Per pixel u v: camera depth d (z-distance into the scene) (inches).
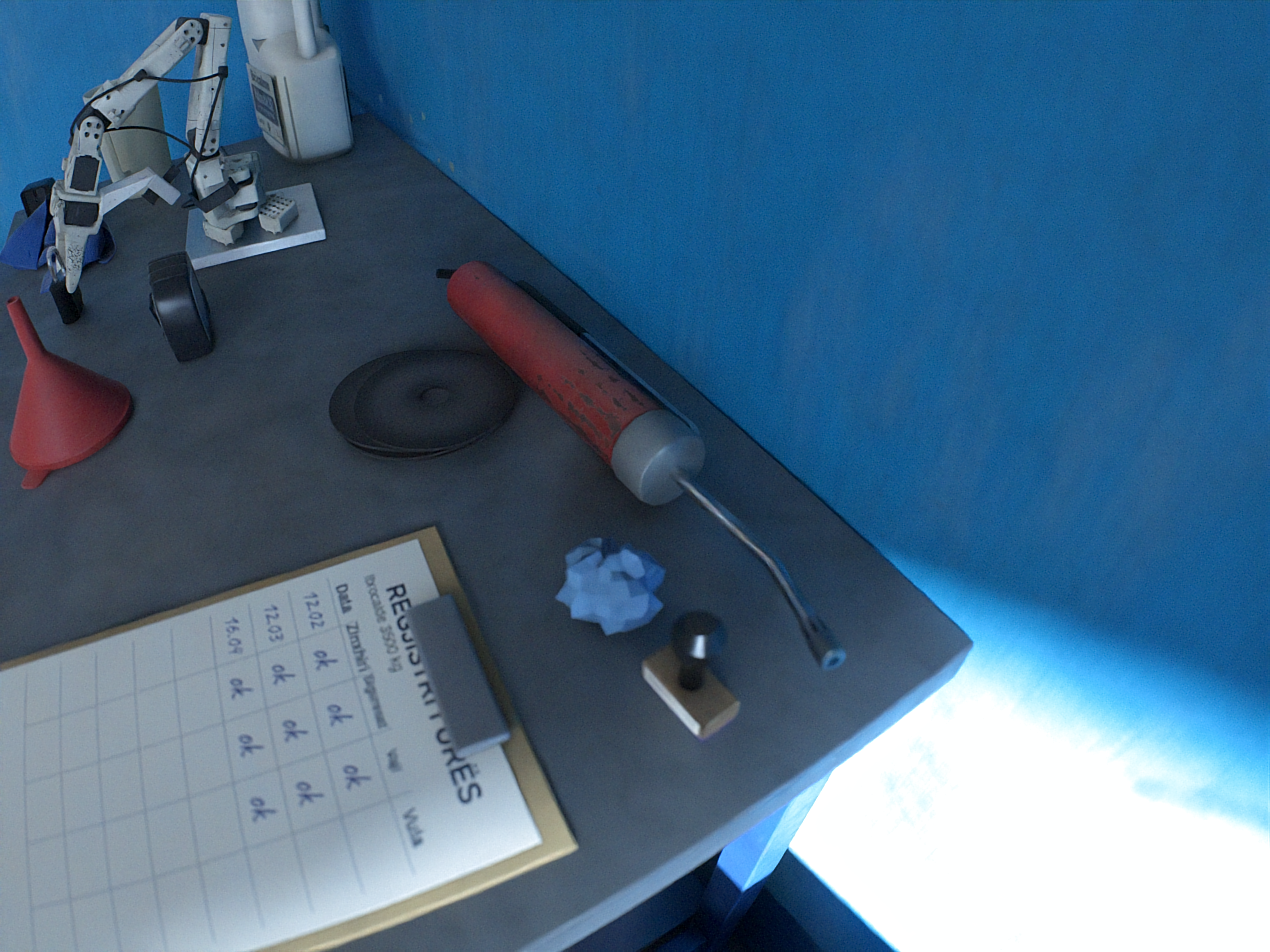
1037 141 11.41
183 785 13.13
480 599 17.29
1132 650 12.96
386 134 42.06
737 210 19.06
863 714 15.22
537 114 26.57
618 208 24.12
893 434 17.08
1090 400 12.31
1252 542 10.17
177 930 10.96
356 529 18.79
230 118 47.39
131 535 18.25
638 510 19.60
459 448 21.09
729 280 20.45
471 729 14.26
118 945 10.51
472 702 14.72
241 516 18.96
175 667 15.16
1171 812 12.81
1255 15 7.33
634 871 12.73
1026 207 12.10
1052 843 16.28
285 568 17.73
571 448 21.36
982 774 17.98
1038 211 11.92
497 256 30.10
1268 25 7.23
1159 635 12.32
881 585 17.86
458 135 34.07
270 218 30.29
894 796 21.88
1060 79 10.56
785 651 16.42
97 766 13.15
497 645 16.36
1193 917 12.55
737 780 14.12
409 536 18.48
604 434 19.42
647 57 19.81
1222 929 11.83
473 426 21.08
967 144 12.64
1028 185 11.90
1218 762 11.57
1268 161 8.09
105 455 20.57
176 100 44.44
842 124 15.01
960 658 16.49
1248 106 8.03
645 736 14.81
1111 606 13.17
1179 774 12.48
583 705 15.31
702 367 23.20
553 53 24.01
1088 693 14.23
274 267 29.39
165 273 22.56
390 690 15.15
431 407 21.68
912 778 20.77
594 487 20.20
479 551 18.39
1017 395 13.71
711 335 22.16
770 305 19.32
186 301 22.71
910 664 16.15
